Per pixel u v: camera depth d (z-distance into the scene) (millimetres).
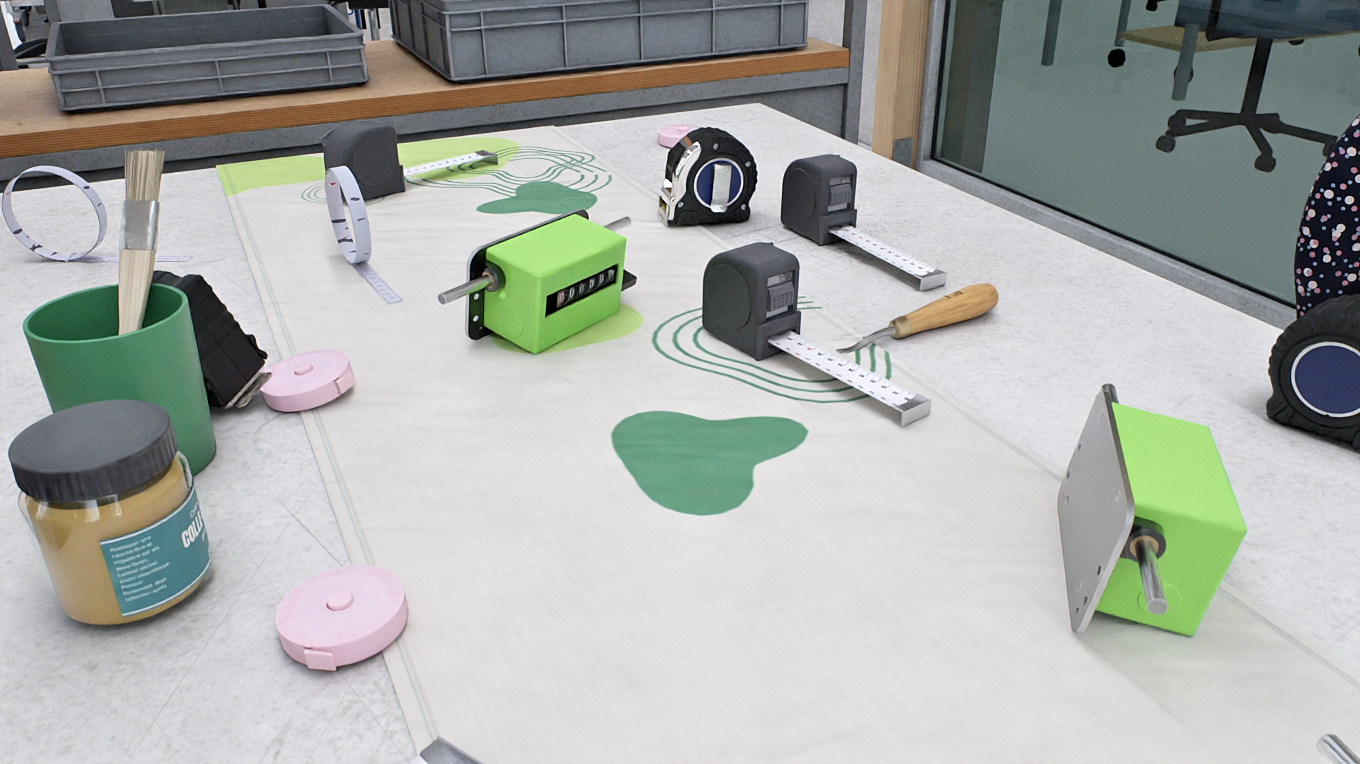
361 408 721
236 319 852
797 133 1340
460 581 559
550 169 1204
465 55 1570
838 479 643
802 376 761
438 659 507
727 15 1721
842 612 536
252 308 871
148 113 1439
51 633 526
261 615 537
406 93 1537
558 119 1658
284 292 897
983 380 757
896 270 939
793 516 609
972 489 633
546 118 1649
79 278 928
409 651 512
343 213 973
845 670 500
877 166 1214
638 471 651
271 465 661
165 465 516
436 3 1563
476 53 1576
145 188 653
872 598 546
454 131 1597
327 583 533
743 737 464
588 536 593
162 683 495
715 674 498
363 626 505
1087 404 726
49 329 628
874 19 3672
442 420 707
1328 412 675
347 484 640
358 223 903
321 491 635
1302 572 565
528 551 581
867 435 688
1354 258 1573
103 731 469
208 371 694
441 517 609
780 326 777
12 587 557
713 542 588
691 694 487
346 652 499
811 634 522
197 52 1460
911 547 583
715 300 796
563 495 629
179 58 1454
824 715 475
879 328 833
